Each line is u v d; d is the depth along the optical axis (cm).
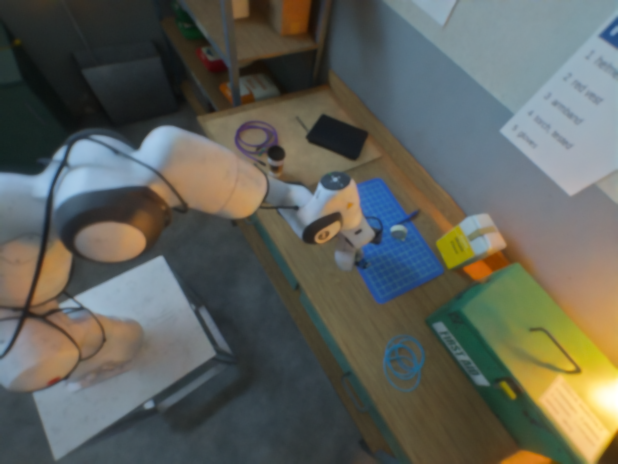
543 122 66.1
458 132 85.4
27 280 34.2
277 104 112.7
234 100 114.9
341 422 138.0
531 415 62.0
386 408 69.7
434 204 102.5
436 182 99.0
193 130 205.9
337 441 134.1
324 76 127.6
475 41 71.0
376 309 81.1
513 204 80.9
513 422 68.1
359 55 104.8
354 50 105.8
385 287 84.4
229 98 141.0
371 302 81.8
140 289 82.0
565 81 59.6
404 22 84.3
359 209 64.8
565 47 57.7
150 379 72.5
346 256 69.7
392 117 104.6
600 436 58.7
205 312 137.1
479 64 72.5
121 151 32.6
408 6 81.4
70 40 159.4
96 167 30.8
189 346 77.5
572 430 58.2
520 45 63.7
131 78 174.9
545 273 81.8
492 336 64.8
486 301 68.7
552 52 59.7
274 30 114.0
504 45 66.2
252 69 161.5
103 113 198.8
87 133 35.0
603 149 59.3
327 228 58.1
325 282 82.1
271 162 88.0
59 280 38.7
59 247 34.7
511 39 64.6
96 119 195.3
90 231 28.0
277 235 86.4
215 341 144.7
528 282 73.5
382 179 104.6
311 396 140.9
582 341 68.3
